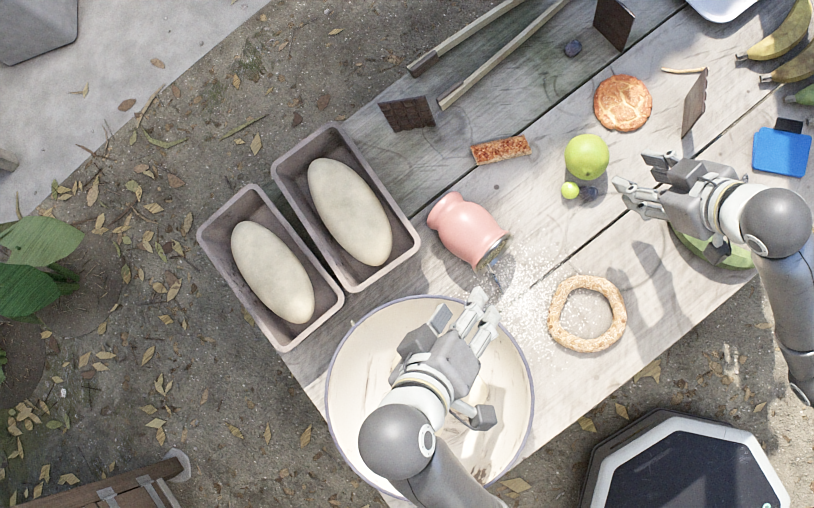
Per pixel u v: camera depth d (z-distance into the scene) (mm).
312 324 909
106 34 2123
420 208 985
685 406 1653
